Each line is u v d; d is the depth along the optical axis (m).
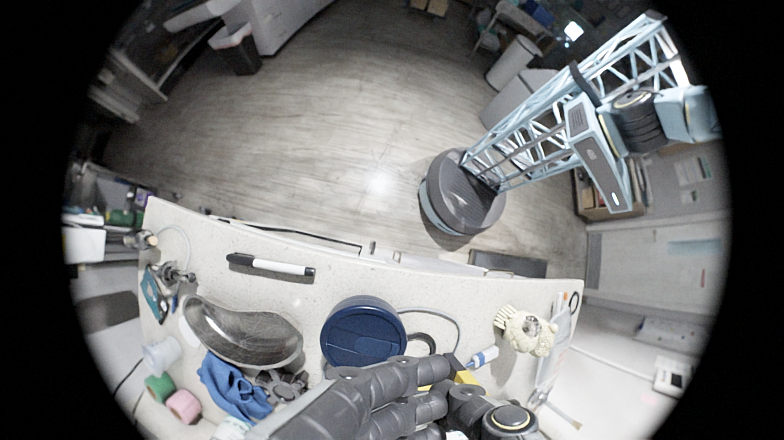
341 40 1.305
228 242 0.171
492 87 1.588
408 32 1.510
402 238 1.146
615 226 1.233
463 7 2.095
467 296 0.225
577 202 1.596
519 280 0.250
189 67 0.873
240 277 0.169
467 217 0.921
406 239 1.150
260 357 0.141
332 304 0.191
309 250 0.200
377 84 1.284
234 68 0.913
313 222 1.049
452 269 0.542
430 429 0.064
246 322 0.160
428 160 1.261
